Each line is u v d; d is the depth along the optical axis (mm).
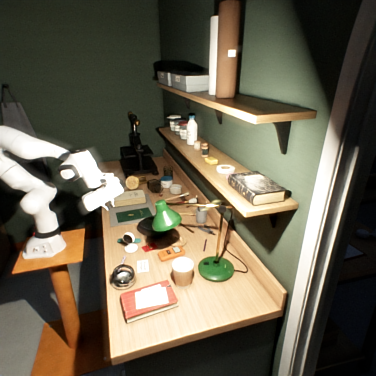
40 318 2248
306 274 1013
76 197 2987
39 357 1956
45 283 2590
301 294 1058
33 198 1436
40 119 2589
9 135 1290
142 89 2737
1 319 2260
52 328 2148
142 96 2763
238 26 1086
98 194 1369
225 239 1588
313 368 1270
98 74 2576
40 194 1480
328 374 1858
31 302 2395
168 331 1081
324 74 830
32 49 2371
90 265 2803
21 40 2333
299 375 1259
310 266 989
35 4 2278
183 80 1440
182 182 2396
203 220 1766
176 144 1743
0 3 2237
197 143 1608
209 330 1093
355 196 899
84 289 2514
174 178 2480
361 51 707
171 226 1253
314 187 927
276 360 1340
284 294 1139
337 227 918
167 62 2473
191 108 2016
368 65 714
